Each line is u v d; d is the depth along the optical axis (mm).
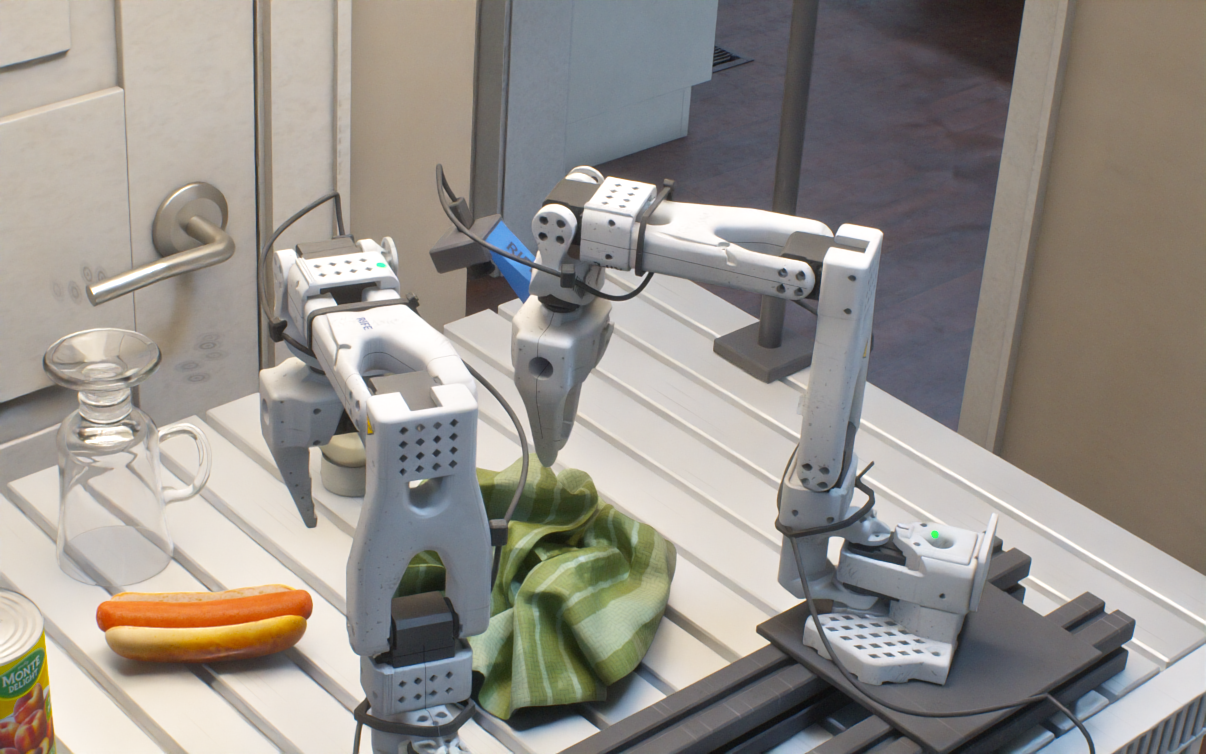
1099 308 2715
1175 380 2659
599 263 1251
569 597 1315
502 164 3534
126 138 1597
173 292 1687
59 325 1627
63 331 1632
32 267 1589
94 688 1323
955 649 1311
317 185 1721
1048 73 2639
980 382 2887
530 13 3428
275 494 1511
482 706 1332
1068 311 2754
